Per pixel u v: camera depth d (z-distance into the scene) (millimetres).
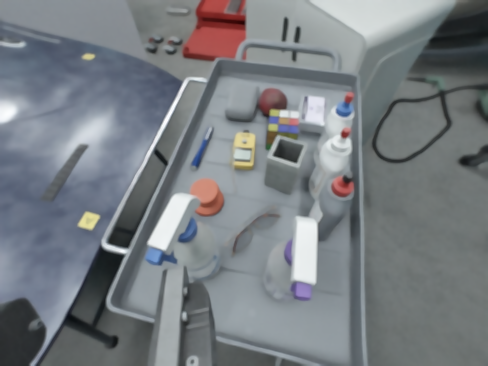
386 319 1193
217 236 544
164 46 2415
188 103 1997
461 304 1231
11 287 531
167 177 588
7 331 77
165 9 2793
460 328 1187
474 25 1859
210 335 65
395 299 1236
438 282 1274
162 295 72
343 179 394
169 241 294
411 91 2005
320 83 793
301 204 579
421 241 1381
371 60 962
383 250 1361
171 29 2571
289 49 810
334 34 987
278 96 669
